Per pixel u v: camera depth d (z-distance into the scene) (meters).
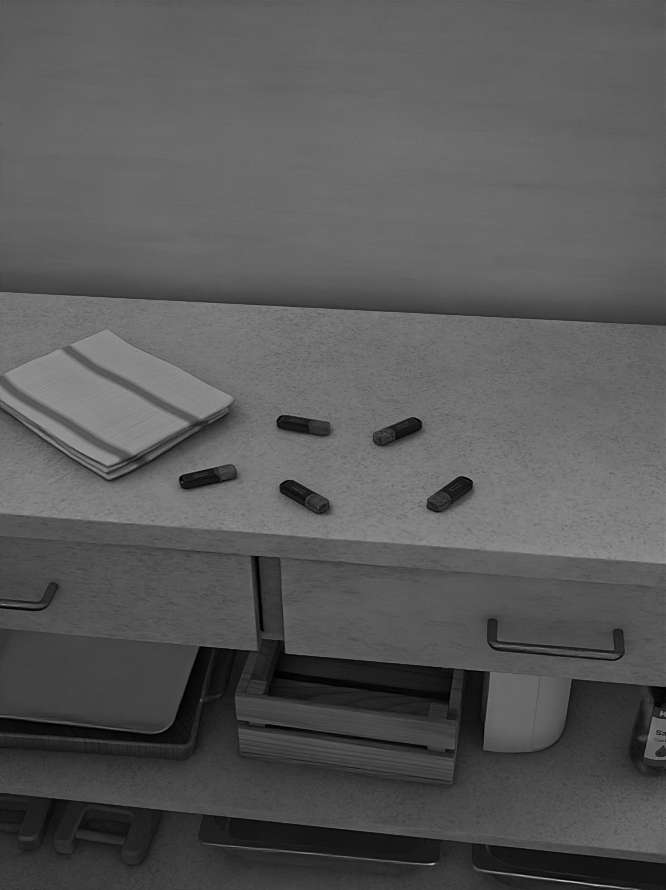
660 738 1.377
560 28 1.235
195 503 1.109
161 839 1.609
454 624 1.125
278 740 1.422
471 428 1.205
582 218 1.355
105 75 1.335
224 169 1.382
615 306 1.415
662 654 1.110
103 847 1.600
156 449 1.171
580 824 1.366
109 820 1.637
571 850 1.350
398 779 1.421
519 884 1.516
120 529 1.093
